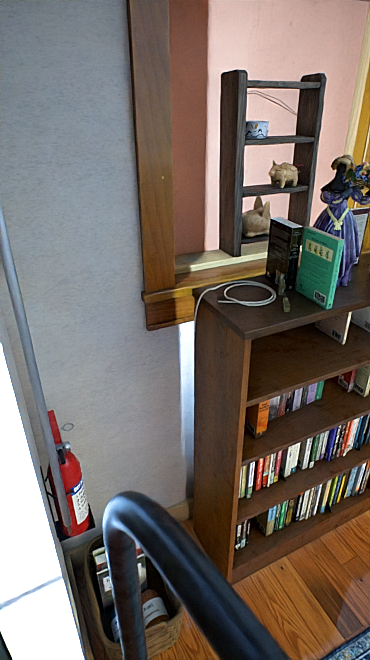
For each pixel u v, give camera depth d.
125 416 1.301
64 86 0.838
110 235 1.020
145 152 0.951
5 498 0.655
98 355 1.156
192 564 0.248
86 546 1.378
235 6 1.080
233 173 1.195
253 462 1.257
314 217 1.524
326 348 1.258
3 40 0.763
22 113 0.826
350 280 1.174
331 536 1.610
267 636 0.217
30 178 0.883
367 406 1.348
